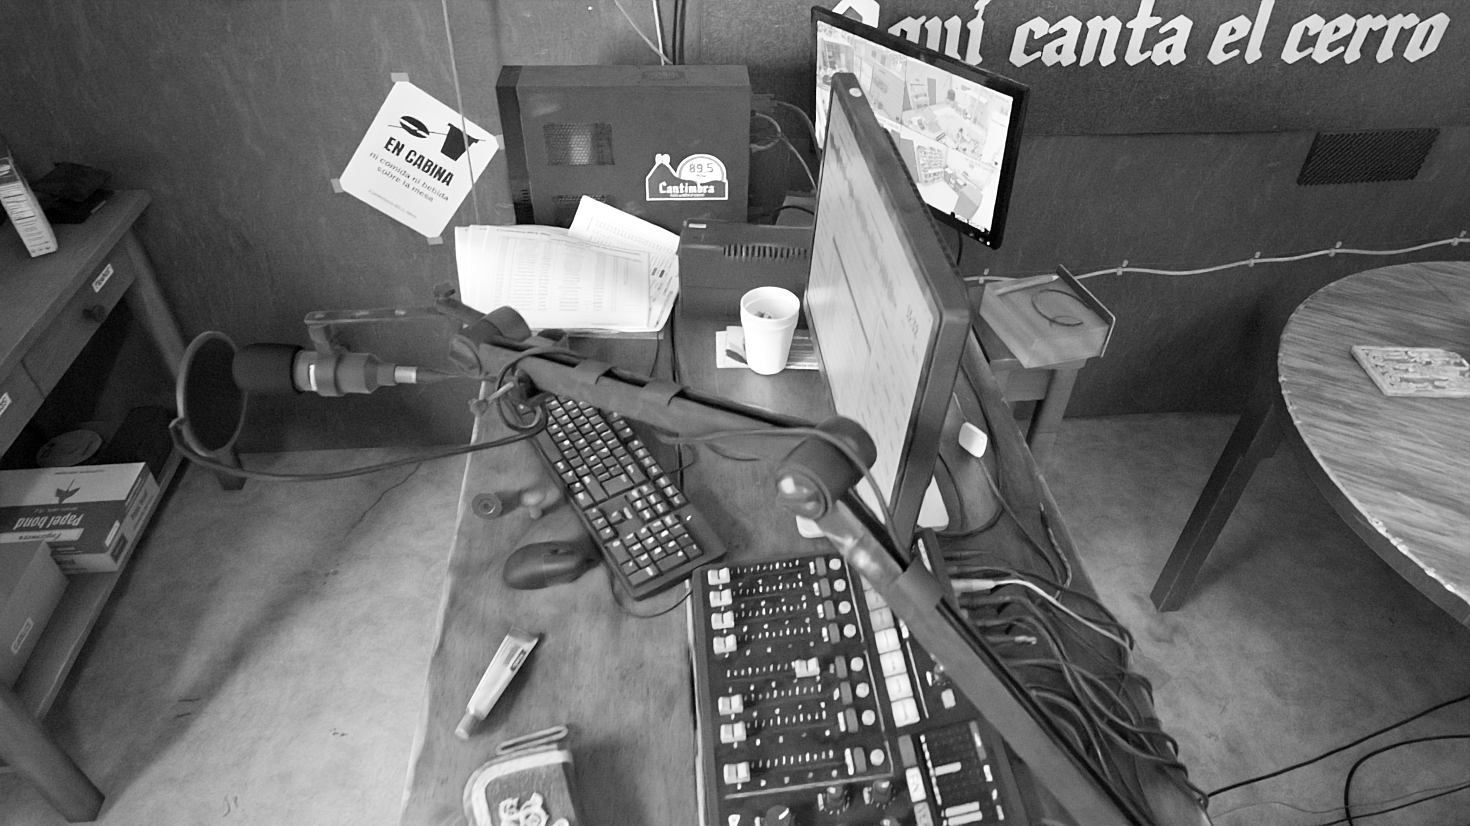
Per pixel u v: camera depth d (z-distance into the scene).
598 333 1.435
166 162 1.785
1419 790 1.684
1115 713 0.955
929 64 1.391
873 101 1.524
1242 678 1.857
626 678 0.974
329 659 1.844
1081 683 0.926
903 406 0.819
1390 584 2.049
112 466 1.855
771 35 1.706
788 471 0.715
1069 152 1.946
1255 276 2.207
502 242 1.518
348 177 1.838
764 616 0.990
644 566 1.065
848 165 1.018
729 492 1.185
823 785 0.843
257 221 1.883
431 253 1.967
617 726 0.932
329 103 1.739
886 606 0.977
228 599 1.950
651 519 1.121
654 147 1.528
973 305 1.541
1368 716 1.798
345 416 2.238
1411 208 2.118
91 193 1.651
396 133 1.788
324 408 2.216
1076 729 0.941
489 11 1.657
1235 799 1.664
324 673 1.820
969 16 1.715
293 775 1.660
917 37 1.727
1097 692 0.974
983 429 1.289
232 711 1.753
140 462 1.881
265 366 1.100
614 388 0.880
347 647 1.867
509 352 0.970
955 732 0.857
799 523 1.133
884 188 0.866
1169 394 2.439
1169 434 2.416
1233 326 2.304
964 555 1.030
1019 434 1.282
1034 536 1.139
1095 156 1.958
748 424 0.789
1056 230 2.071
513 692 0.959
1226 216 2.087
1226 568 2.074
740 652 0.959
